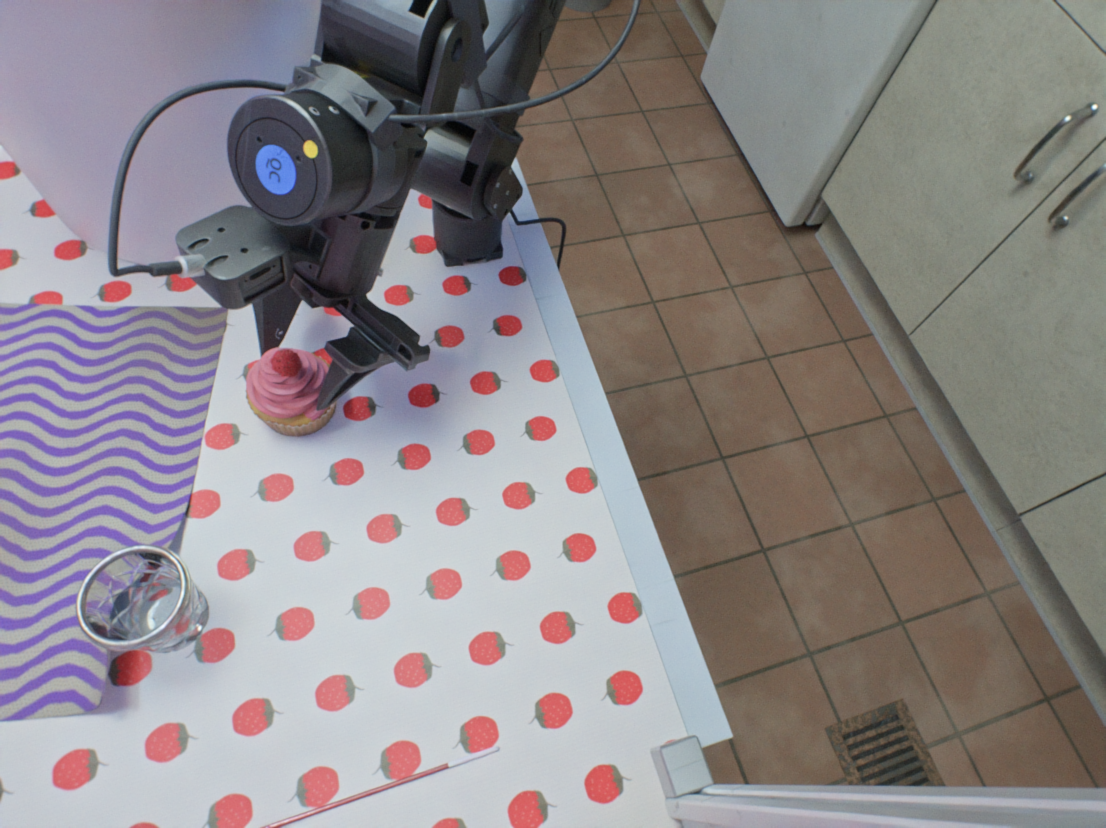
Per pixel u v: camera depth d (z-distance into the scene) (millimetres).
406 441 546
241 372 557
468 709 464
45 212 605
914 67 1285
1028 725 1261
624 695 479
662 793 454
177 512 495
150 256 576
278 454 529
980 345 1279
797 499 1414
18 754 423
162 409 533
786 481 1430
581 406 582
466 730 458
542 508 534
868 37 1322
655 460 1417
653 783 456
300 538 502
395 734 452
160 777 426
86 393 532
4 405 520
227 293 379
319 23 386
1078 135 1035
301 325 583
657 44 2034
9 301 562
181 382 545
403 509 521
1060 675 1310
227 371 556
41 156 488
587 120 1853
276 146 347
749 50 1679
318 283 444
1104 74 983
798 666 1261
